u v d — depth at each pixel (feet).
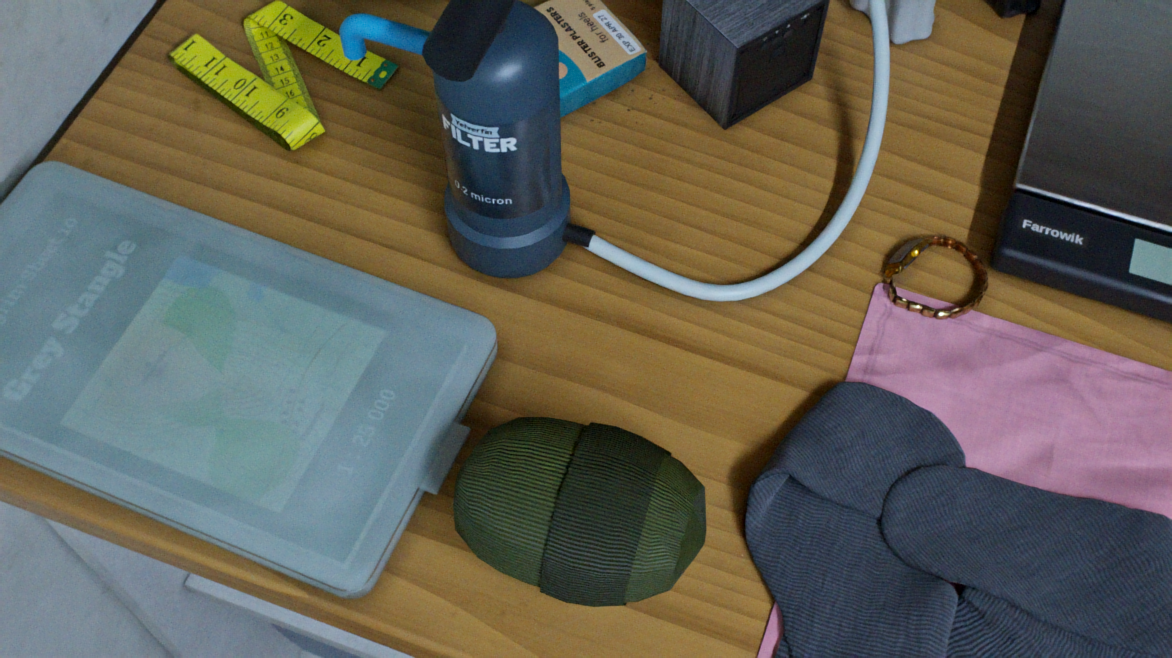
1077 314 2.165
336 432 1.979
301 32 2.423
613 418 2.048
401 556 1.923
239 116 2.350
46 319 2.072
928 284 2.190
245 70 2.349
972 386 2.087
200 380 2.021
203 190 2.263
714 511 1.969
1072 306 2.173
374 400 2.008
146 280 2.114
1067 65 2.338
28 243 2.147
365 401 2.007
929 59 2.453
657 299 2.164
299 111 2.284
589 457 1.749
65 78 2.419
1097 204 2.178
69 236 2.156
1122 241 2.147
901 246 2.229
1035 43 2.480
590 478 1.727
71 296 2.096
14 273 2.116
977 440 2.034
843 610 1.865
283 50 2.429
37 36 2.306
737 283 2.184
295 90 2.378
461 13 1.671
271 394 2.010
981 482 1.983
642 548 1.720
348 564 1.892
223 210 2.242
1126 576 1.886
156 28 2.457
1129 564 1.893
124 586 2.946
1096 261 2.125
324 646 3.521
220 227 2.223
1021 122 2.378
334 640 3.173
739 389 2.079
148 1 2.593
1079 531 1.937
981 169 2.319
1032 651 1.814
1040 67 2.448
